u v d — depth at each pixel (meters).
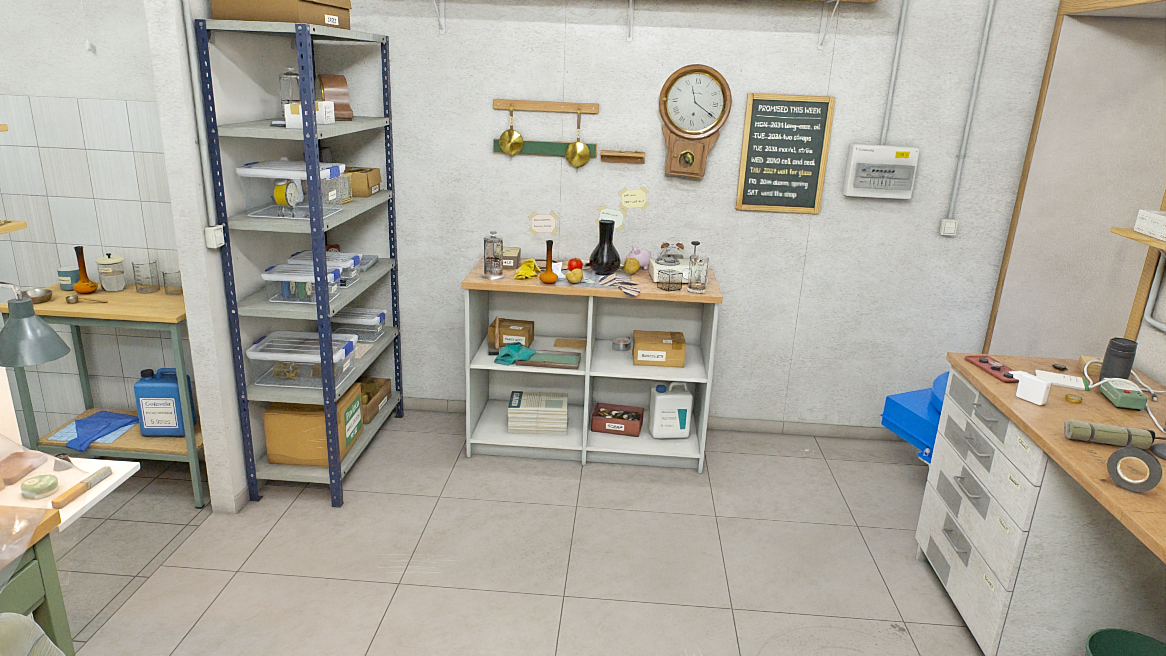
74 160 3.122
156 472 3.433
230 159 2.942
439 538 3.044
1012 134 3.525
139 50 2.970
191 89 2.657
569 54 3.536
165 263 3.241
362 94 3.652
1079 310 3.716
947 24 3.395
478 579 2.811
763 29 3.450
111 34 2.957
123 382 3.435
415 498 3.317
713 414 4.068
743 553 3.033
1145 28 3.306
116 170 3.125
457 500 3.316
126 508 3.153
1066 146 3.480
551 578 2.834
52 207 3.193
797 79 3.508
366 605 2.652
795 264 3.782
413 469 3.553
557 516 3.229
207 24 2.638
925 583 2.898
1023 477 2.247
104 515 3.099
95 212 3.188
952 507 2.705
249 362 3.188
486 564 2.898
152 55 2.582
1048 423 2.225
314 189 2.796
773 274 3.805
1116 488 1.876
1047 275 3.671
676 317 3.892
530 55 3.548
